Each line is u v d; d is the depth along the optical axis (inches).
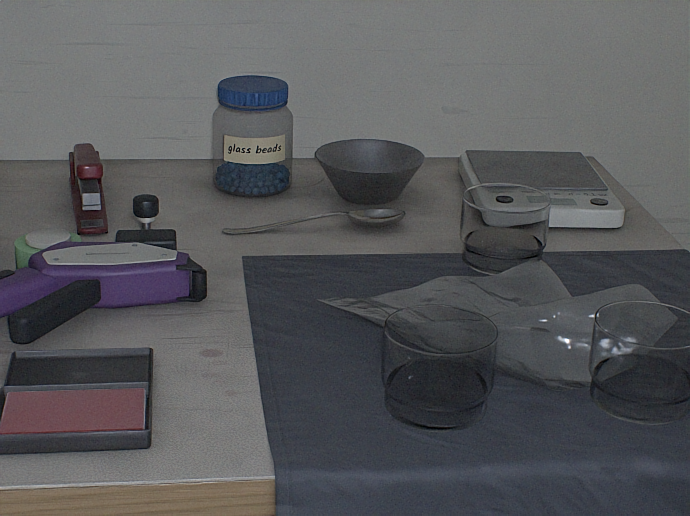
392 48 58.04
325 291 45.13
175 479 33.54
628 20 59.00
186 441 35.34
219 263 47.26
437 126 59.78
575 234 51.40
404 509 34.57
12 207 51.94
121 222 50.81
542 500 35.09
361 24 57.43
